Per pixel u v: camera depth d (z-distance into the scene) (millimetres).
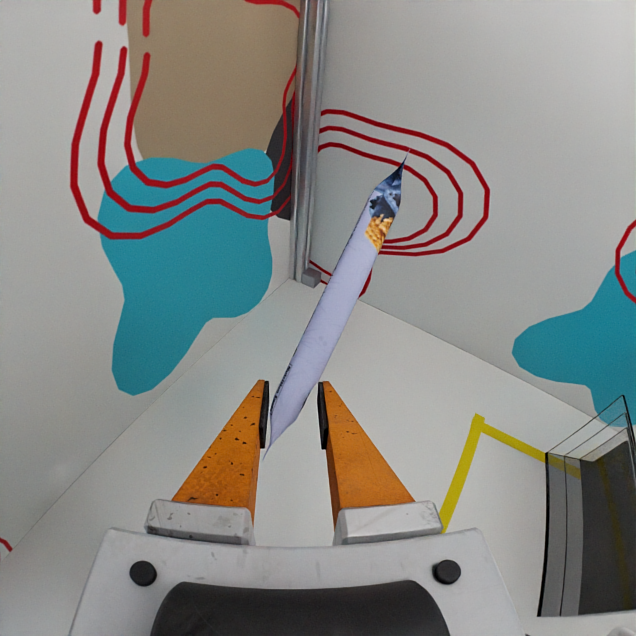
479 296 466
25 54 113
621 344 354
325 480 378
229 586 51
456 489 373
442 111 333
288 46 327
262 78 327
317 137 444
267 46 301
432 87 319
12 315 202
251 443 108
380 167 429
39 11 100
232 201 401
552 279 378
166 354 418
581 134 251
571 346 413
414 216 449
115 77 188
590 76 203
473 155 347
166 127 261
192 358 477
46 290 226
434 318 543
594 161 259
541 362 463
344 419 125
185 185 321
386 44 308
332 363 508
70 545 268
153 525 70
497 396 480
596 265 326
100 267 272
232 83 296
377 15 285
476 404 468
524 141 299
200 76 257
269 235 515
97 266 268
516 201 350
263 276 558
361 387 480
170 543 58
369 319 582
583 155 264
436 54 288
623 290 316
